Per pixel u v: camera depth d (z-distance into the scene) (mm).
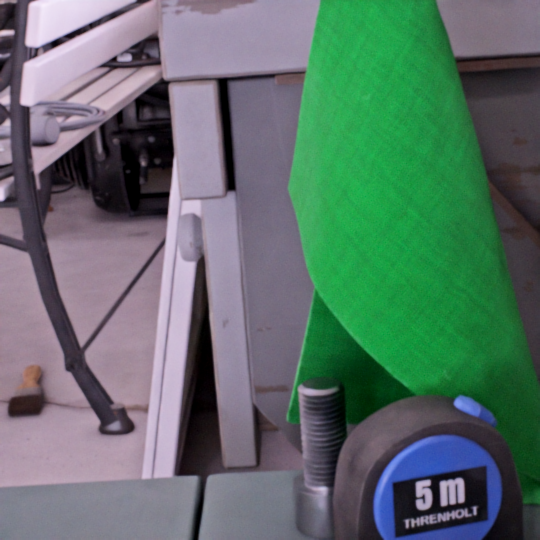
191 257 1004
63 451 2151
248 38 746
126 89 2950
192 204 1752
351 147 604
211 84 754
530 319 799
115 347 2607
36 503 671
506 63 748
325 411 605
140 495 671
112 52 2511
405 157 592
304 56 748
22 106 2073
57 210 3722
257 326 803
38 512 661
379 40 590
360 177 602
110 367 2502
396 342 604
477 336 605
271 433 2159
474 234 602
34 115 2564
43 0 2048
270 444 2119
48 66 2094
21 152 2092
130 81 3060
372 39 592
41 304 2906
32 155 2119
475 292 604
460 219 599
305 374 647
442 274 598
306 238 639
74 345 2171
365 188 601
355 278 608
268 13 743
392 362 606
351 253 608
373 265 603
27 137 2106
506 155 773
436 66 592
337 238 614
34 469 2093
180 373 1813
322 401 604
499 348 610
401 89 590
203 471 2041
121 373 2468
